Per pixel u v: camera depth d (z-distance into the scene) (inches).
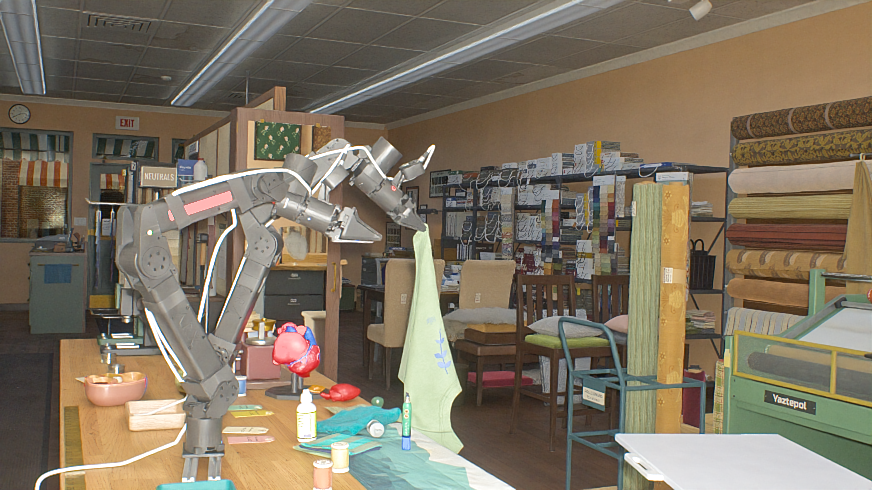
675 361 145.93
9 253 477.38
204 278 229.56
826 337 145.58
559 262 322.71
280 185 61.54
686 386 144.37
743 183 256.67
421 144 509.93
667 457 64.97
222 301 229.27
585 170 313.61
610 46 307.46
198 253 278.63
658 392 147.30
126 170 301.02
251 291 72.96
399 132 543.64
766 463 64.09
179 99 451.36
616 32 285.82
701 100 287.07
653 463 63.15
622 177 287.57
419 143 512.82
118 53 347.55
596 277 232.88
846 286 216.57
